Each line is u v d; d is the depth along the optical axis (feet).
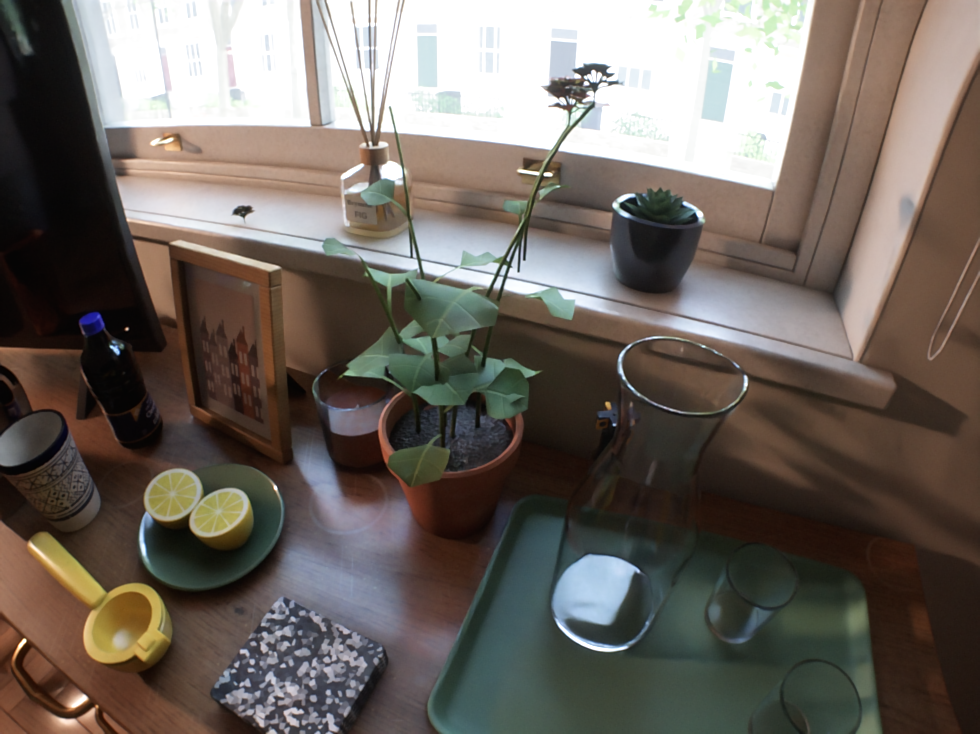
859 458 1.471
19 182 1.523
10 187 1.532
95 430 1.838
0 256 1.704
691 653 1.232
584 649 1.256
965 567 1.500
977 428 1.241
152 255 2.313
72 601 1.254
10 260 1.716
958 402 1.232
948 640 1.715
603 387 1.721
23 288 1.797
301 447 1.831
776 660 1.192
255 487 1.623
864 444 1.439
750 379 1.491
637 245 1.467
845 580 1.342
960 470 1.330
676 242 1.430
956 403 1.237
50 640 1.149
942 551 1.508
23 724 2.879
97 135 1.459
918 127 1.061
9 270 1.744
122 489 1.617
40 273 1.756
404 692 1.168
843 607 1.296
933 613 1.671
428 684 1.188
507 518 1.613
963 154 0.931
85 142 1.454
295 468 1.750
